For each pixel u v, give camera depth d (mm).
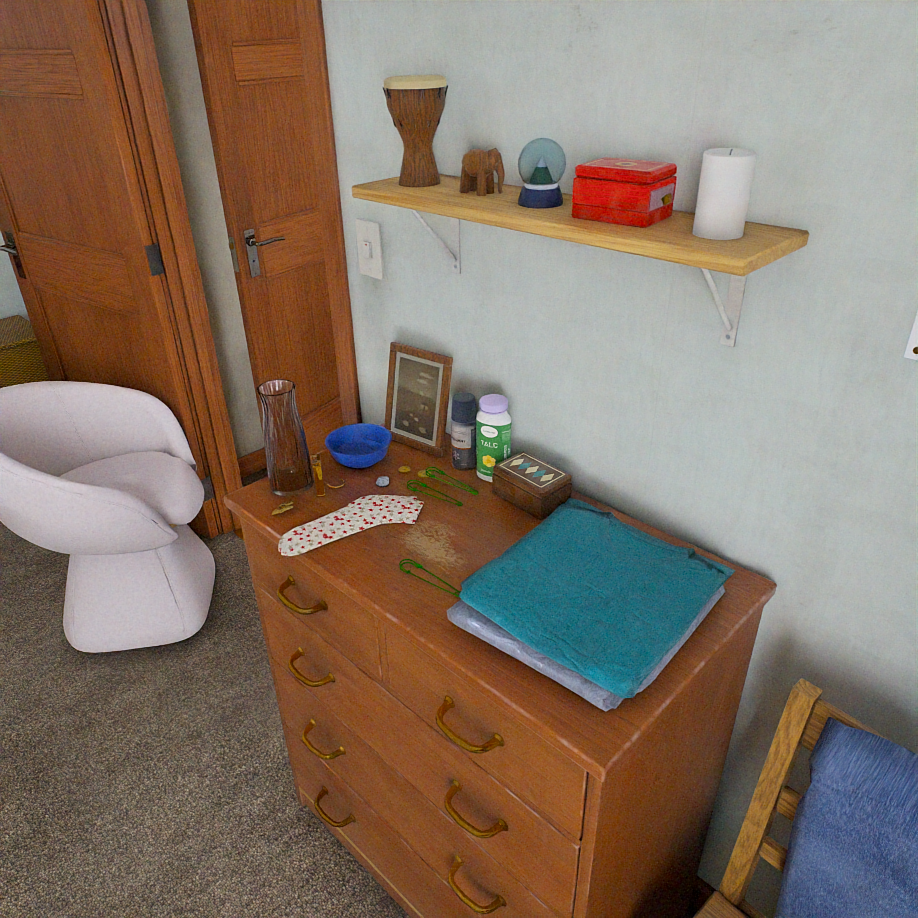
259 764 1933
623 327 1175
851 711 1145
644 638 968
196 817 1808
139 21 2007
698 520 1214
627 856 1093
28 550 2754
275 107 2550
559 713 924
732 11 893
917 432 925
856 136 851
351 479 1409
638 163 972
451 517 1293
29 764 1950
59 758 1964
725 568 1097
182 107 2473
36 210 2488
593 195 975
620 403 1237
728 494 1155
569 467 1378
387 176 1429
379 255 1521
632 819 1045
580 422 1316
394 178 1295
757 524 1138
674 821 1227
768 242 879
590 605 1030
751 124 926
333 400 3210
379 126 1393
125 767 1935
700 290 1059
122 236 2247
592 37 1030
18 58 2160
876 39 803
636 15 976
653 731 972
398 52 1291
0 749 1993
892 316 895
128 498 1934
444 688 1080
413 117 1163
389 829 1455
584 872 1001
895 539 995
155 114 2107
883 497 985
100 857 1726
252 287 2668
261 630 2360
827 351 965
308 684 1352
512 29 1114
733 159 848
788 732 1032
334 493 1368
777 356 1015
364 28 1326
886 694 1092
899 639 1045
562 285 1230
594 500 1328
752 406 1070
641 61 994
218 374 2562
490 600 1019
